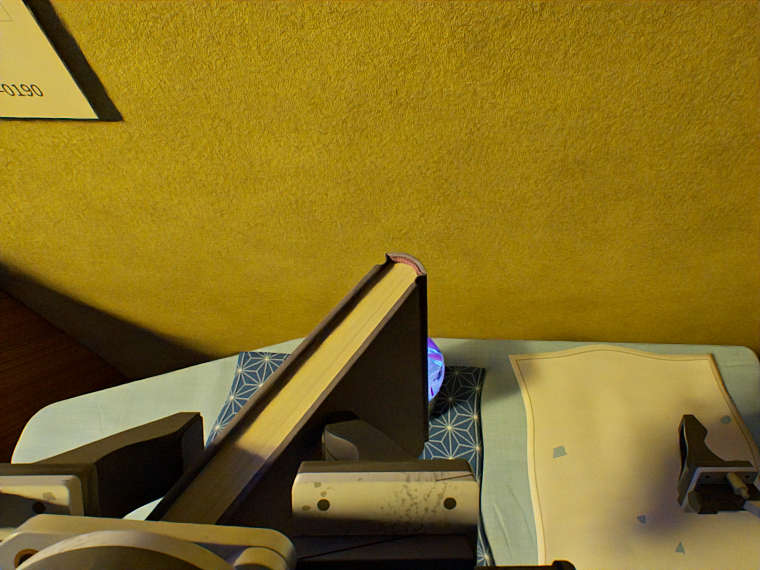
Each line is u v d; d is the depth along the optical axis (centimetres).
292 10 33.6
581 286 65.6
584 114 40.6
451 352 66.0
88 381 91.3
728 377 63.9
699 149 43.6
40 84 38.6
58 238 59.2
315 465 10.8
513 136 42.9
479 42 35.3
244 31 35.1
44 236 58.9
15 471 10.5
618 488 56.1
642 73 37.1
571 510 54.8
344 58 36.7
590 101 39.5
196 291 70.1
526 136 42.9
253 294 70.4
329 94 39.6
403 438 29.5
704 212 51.3
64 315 78.6
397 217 53.6
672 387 62.9
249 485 14.6
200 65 37.6
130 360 96.3
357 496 10.1
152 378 64.2
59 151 46.2
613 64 36.5
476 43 35.4
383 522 10.2
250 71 38.0
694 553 52.4
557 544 52.9
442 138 43.4
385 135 43.3
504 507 55.1
